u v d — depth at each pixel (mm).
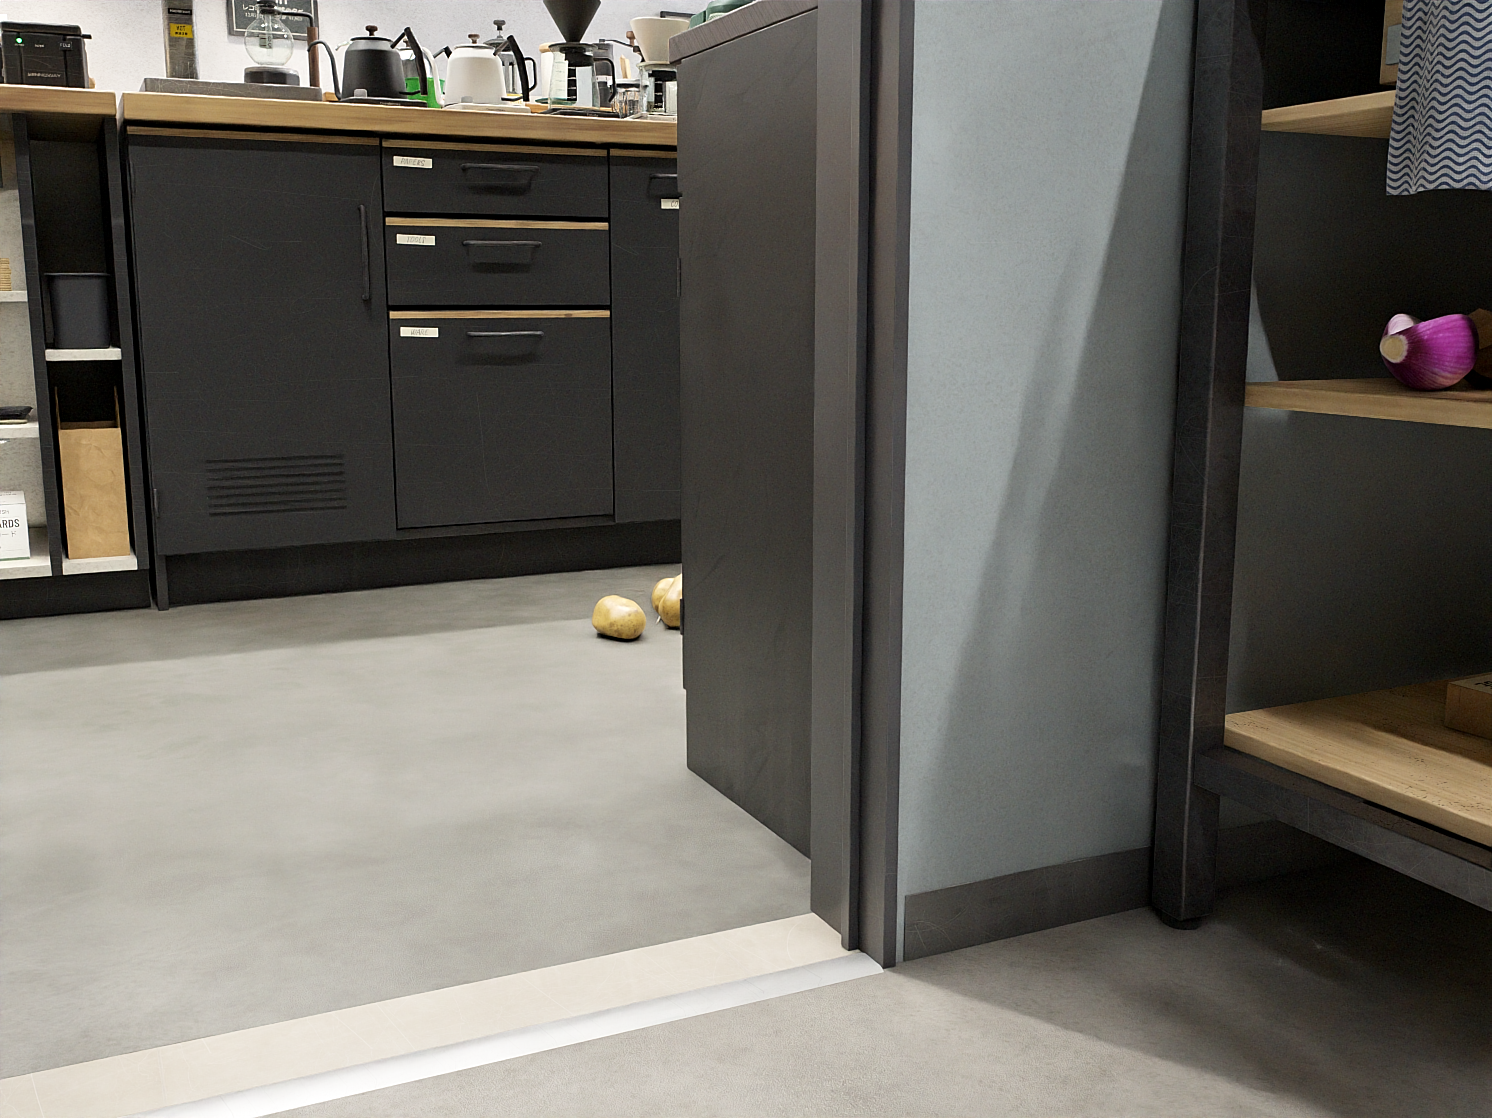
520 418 2805
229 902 1346
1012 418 1188
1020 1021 1126
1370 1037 1102
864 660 1201
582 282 2815
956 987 1182
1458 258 1383
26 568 2484
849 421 1174
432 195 2665
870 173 1134
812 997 1165
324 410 2643
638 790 1651
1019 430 1193
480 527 2823
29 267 2414
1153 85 1196
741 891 1371
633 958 1233
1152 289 1230
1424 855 1041
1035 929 1284
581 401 2853
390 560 2807
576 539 2966
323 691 2064
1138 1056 1074
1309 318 1312
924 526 1167
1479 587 1471
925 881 1225
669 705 1995
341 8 5836
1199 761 1247
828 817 1282
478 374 2755
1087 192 1185
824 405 1232
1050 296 1185
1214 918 1313
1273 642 1357
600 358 2856
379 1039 1098
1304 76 1265
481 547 2882
